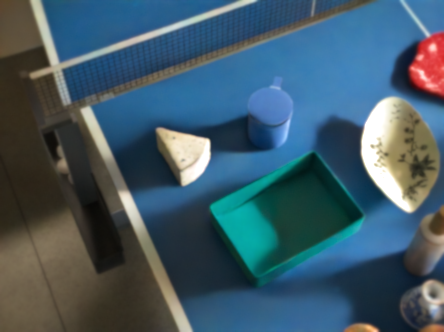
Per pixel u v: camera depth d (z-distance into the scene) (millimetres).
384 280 1396
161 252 1419
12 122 2471
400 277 1399
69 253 2241
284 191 1482
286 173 1476
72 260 2230
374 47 1669
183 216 1457
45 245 2253
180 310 1363
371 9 1724
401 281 1395
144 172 1506
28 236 2268
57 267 2219
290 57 1654
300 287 1387
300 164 1479
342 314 1362
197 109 1583
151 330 2126
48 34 1834
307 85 1616
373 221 1456
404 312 1360
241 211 1459
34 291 2181
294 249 1420
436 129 1562
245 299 1374
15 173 2376
